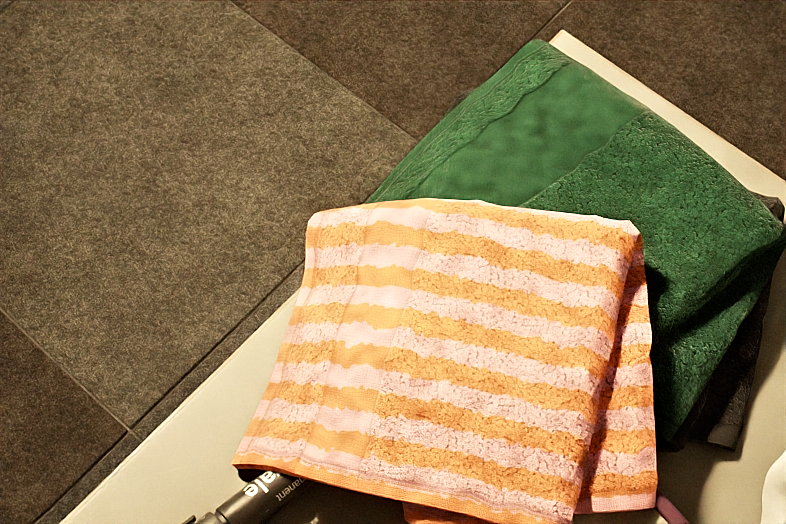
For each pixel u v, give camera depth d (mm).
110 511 605
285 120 1630
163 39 1681
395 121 1643
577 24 1748
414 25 1726
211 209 1553
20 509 1329
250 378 650
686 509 631
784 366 678
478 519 580
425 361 615
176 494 613
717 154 747
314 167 1597
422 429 598
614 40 1739
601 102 701
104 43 1669
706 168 687
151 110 1621
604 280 631
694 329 655
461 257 639
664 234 672
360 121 1638
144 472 618
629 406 614
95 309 1467
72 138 1588
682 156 689
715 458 647
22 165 1561
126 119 1610
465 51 1709
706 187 681
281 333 665
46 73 1637
